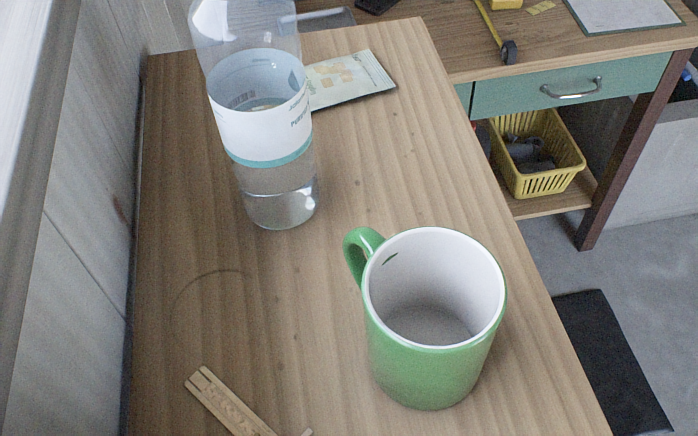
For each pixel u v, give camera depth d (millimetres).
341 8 1326
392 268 358
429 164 502
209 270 441
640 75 1340
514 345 396
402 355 307
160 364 396
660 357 1700
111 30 521
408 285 384
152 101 564
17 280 238
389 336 300
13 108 276
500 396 375
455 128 528
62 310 321
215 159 513
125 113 520
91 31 463
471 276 356
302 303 421
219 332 409
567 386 377
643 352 1711
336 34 622
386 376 348
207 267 443
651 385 1649
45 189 279
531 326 404
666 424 1576
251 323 413
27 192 260
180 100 564
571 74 1295
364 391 380
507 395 375
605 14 1299
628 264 1899
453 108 545
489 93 1292
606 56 1239
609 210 1767
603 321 1770
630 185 1801
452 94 557
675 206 1952
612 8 1312
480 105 1315
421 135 524
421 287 389
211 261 446
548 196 1805
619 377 1661
